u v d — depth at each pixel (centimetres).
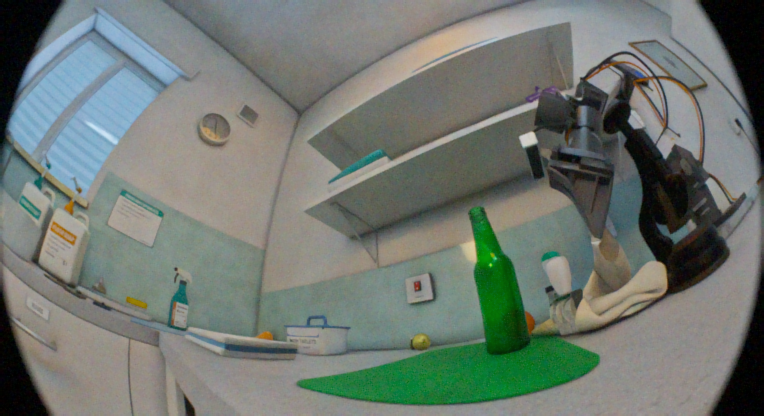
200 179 104.3
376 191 68.5
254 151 149.6
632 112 41.1
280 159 173.5
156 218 73.8
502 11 113.4
